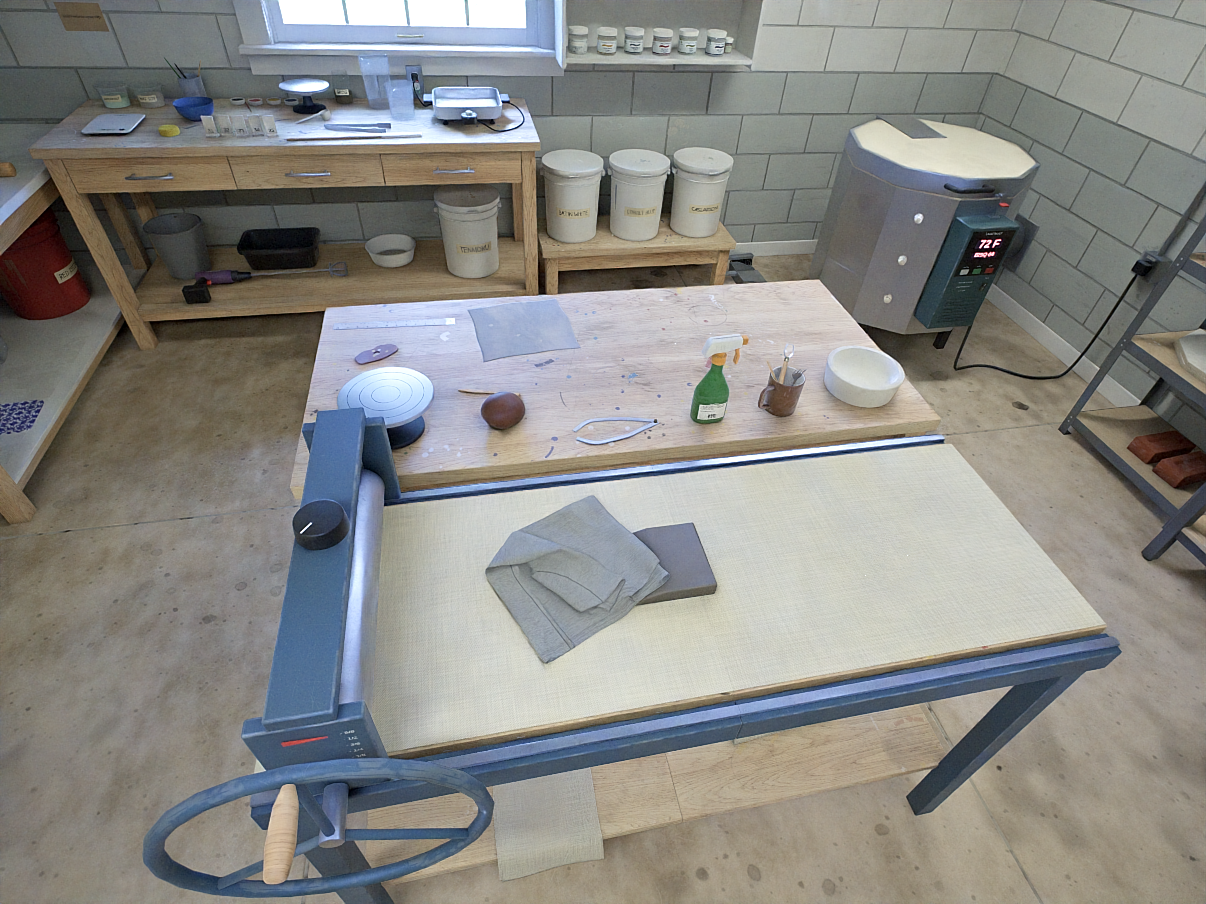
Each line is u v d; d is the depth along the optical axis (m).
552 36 3.028
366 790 0.930
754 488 1.396
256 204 3.276
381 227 3.477
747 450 1.593
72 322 2.911
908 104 3.609
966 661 1.132
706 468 1.450
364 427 1.166
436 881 1.556
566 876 1.578
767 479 1.418
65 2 2.616
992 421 2.966
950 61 3.496
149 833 0.744
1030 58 3.378
